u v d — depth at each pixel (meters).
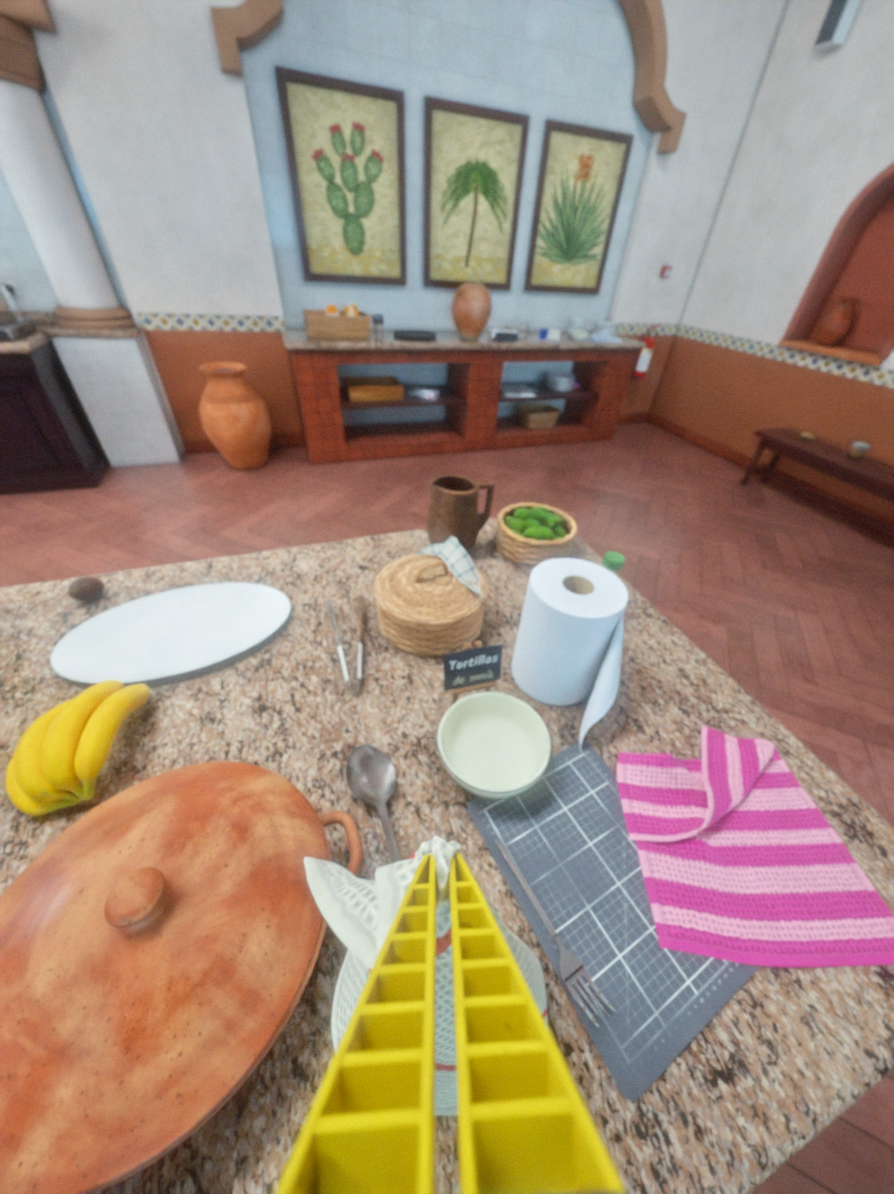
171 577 0.924
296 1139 0.365
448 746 0.626
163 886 0.376
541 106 3.178
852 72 2.990
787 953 0.481
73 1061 0.320
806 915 0.511
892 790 1.638
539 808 0.587
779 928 0.499
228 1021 0.346
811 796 0.628
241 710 0.680
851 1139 0.978
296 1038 0.409
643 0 2.884
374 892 0.184
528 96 3.120
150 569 0.941
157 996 0.344
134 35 2.343
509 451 4.124
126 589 0.885
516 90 3.078
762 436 3.576
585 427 4.455
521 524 1.040
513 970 0.114
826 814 0.609
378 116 2.896
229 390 3.068
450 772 0.563
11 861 0.506
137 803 0.469
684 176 3.709
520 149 3.254
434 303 3.695
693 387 4.510
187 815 0.451
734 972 0.465
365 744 0.648
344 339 3.204
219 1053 0.335
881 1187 0.931
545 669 0.683
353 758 0.612
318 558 1.011
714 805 0.577
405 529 2.891
